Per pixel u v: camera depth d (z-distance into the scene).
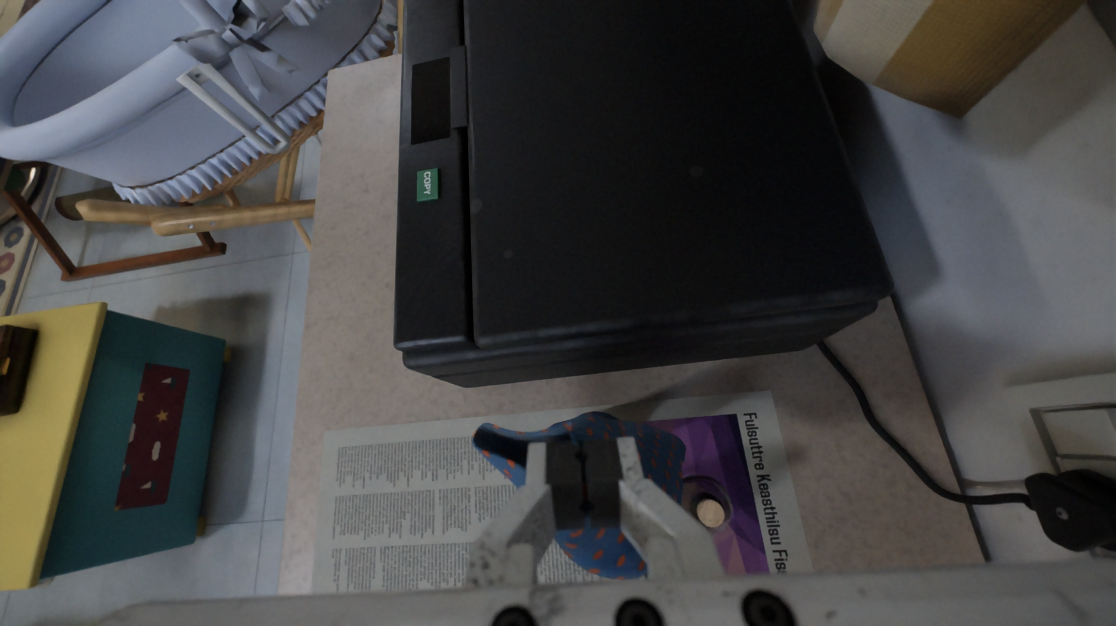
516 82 0.333
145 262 1.523
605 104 0.312
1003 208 0.278
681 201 0.279
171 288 1.495
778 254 0.257
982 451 0.321
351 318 0.469
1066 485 0.231
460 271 0.297
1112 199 0.219
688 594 0.076
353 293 0.479
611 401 0.395
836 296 0.245
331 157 0.544
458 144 0.331
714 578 0.079
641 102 0.307
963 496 0.311
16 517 0.872
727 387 0.381
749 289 0.254
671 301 0.260
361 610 0.079
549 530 0.114
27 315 1.032
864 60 0.159
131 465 1.039
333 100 0.574
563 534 0.137
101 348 1.012
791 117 0.283
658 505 0.102
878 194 0.399
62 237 1.667
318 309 0.480
